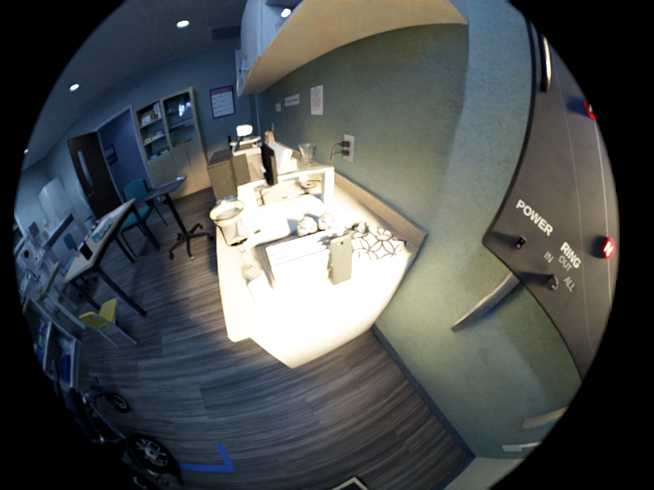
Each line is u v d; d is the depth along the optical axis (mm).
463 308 371
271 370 791
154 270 1293
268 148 407
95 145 956
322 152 875
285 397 670
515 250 165
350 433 494
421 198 443
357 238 484
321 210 605
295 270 360
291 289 389
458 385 364
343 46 395
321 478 261
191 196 2567
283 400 655
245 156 415
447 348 437
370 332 968
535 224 119
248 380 727
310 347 612
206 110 2161
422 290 531
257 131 2423
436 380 488
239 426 492
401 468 240
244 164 428
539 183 96
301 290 395
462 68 155
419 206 459
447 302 431
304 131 974
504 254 189
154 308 981
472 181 279
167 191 1033
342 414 590
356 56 384
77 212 1181
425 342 549
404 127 396
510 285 208
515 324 196
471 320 319
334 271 376
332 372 789
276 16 313
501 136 168
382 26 206
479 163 246
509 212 166
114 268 1226
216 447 338
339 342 821
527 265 141
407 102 343
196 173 2476
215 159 351
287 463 341
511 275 205
